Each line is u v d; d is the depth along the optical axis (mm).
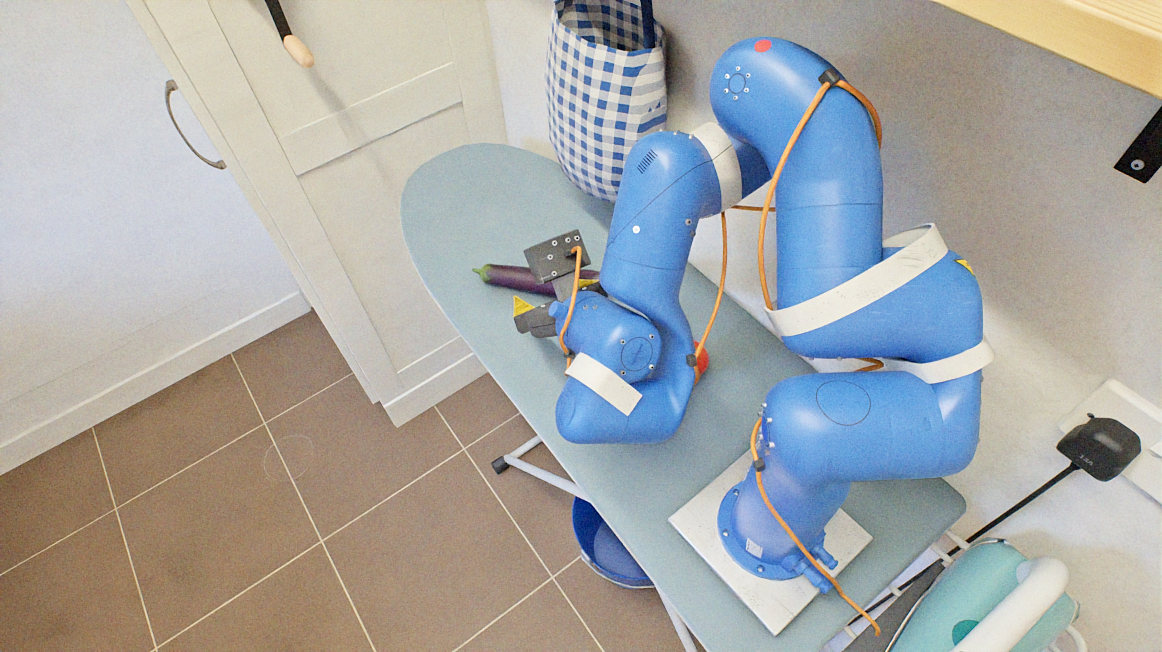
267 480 1842
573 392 677
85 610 1658
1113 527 650
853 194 504
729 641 723
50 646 1611
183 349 2017
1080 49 297
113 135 1515
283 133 1133
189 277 1870
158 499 1829
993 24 322
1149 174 467
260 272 2003
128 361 1931
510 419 1908
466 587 1629
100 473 1891
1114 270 524
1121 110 464
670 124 920
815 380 550
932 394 528
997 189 571
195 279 1886
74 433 1965
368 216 1360
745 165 656
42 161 1463
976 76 536
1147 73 281
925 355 532
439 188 1209
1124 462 565
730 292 1015
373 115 1207
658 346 669
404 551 1694
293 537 1737
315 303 1431
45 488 1874
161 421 1983
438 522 1735
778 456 551
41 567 1734
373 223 1380
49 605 1672
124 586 1688
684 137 605
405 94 1218
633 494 832
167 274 1824
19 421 1847
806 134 497
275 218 1225
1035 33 309
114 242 1678
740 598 741
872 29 592
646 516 814
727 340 963
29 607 1672
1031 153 531
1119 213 500
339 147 1208
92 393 1929
